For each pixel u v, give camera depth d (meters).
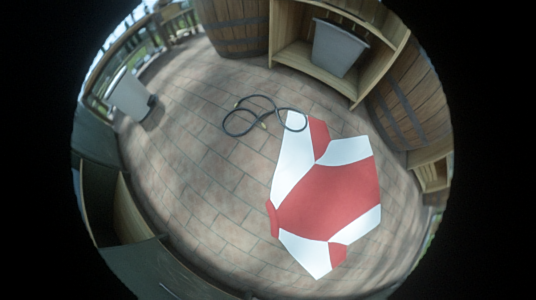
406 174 0.431
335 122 0.537
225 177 0.476
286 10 0.303
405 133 0.300
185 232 0.403
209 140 0.521
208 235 0.405
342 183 0.451
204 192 0.458
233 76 0.634
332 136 0.516
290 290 0.303
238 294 0.281
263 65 0.660
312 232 0.400
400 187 0.413
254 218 0.430
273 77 0.623
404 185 0.411
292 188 0.455
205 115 0.559
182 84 0.648
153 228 0.370
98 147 0.203
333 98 0.581
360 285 0.216
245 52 0.633
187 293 0.128
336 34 0.280
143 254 0.150
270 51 0.519
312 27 0.495
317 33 0.338
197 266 0.348
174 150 0.512
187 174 0.479
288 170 0.474
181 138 0.529
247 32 0.463
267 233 0.411
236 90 0.598
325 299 0.235
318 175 0.465
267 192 0.457
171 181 0.470
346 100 0.581
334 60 0.428
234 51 0.619
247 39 0.517
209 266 0.354
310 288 0.296
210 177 0.476
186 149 0.512
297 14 0.382
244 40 0.523
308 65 0.535
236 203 0.447
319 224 0.407
